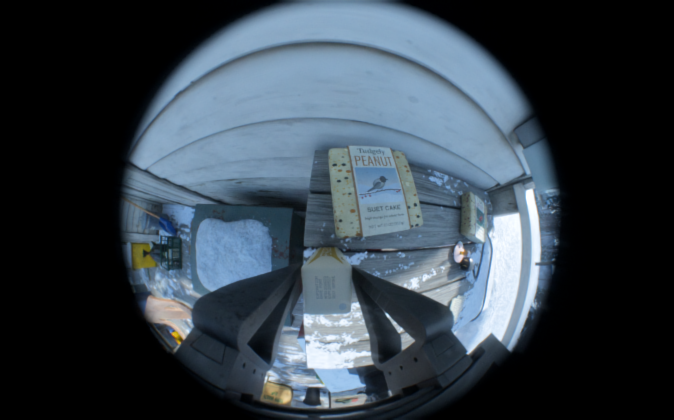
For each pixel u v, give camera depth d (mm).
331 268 71
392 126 148
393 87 90
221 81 54
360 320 154
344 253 173
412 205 127
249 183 381
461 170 215
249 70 58
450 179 225
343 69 76
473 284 182
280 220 360
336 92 105
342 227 116
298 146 210
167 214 729
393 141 186
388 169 132
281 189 464
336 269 71
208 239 291
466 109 78
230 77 55
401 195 128
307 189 442
